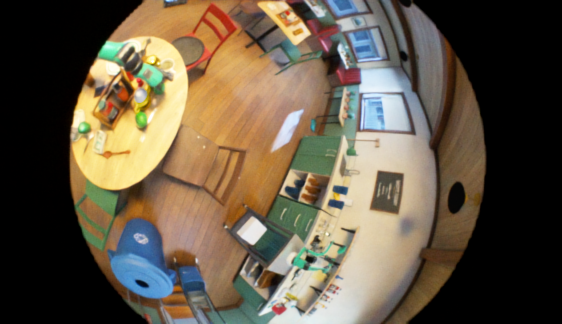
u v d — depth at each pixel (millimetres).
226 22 520
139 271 247
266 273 1409
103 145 195
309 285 1373
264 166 1967
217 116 1380
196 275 917
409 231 948
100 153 176
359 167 2017
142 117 336
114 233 391
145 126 401
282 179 2276
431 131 1157
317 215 1499
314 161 2000
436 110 845
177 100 508
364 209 1621
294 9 2060
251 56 1543
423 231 765
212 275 1339
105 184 211
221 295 1388
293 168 2177
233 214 1642
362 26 1751
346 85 3290
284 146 2234
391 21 901
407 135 1568
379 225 1335
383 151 1824
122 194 600
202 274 1220
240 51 1400
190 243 1176
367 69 3048
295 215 1711
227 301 1457
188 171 837
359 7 1167
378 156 1856
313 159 2031
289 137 2305
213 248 1408
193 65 712
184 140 795
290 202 1867
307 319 817
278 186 2224
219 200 742
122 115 278
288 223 1703
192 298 656
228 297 1491
